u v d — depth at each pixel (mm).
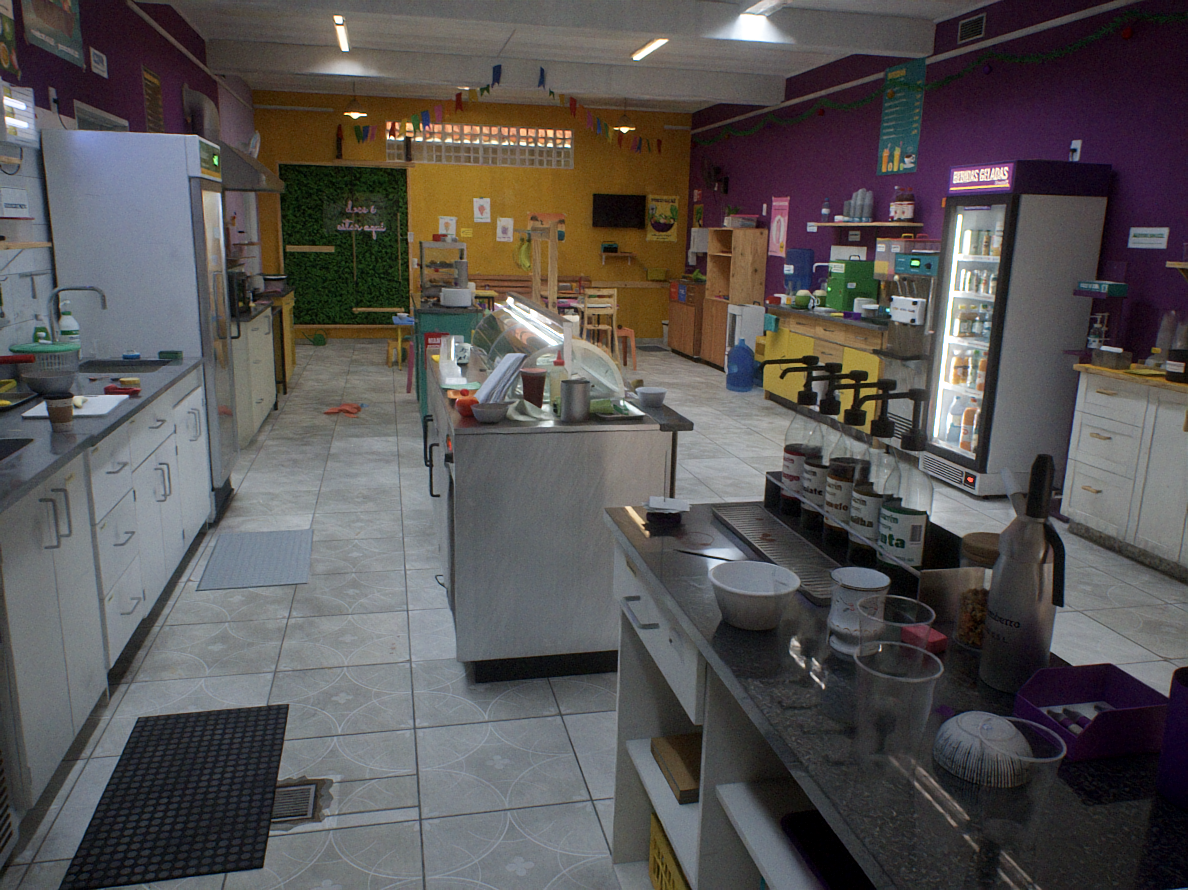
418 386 7677
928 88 6972
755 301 9832
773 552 1646
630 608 1690
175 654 3309
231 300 6095
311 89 11194
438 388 3779
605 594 3143
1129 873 852
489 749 2756
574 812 2466
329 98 11297
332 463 6003
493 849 2312
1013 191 5080
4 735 2190
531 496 3004
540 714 2961
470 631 3066
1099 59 5308
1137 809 949
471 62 8724
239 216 9892
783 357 8227
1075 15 5460
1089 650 3525
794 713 1123
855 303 7268
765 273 10058
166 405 3751
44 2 4282
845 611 1272
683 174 12457
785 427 7477
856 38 6741
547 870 2241
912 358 6073
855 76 8038
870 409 6764
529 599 3086
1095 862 866
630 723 2034
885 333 6589
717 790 1461
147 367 4305
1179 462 4209
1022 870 853
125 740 2756
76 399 3111
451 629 3571
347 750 2732
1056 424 5489
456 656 3079
